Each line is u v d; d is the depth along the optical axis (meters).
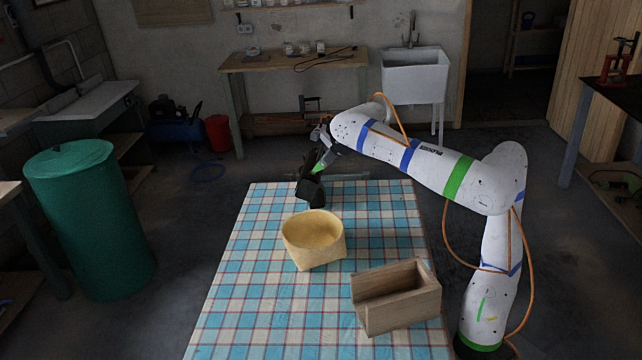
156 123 4.291
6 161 2.997
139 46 4.206
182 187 3.819
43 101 3.361
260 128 4.071
